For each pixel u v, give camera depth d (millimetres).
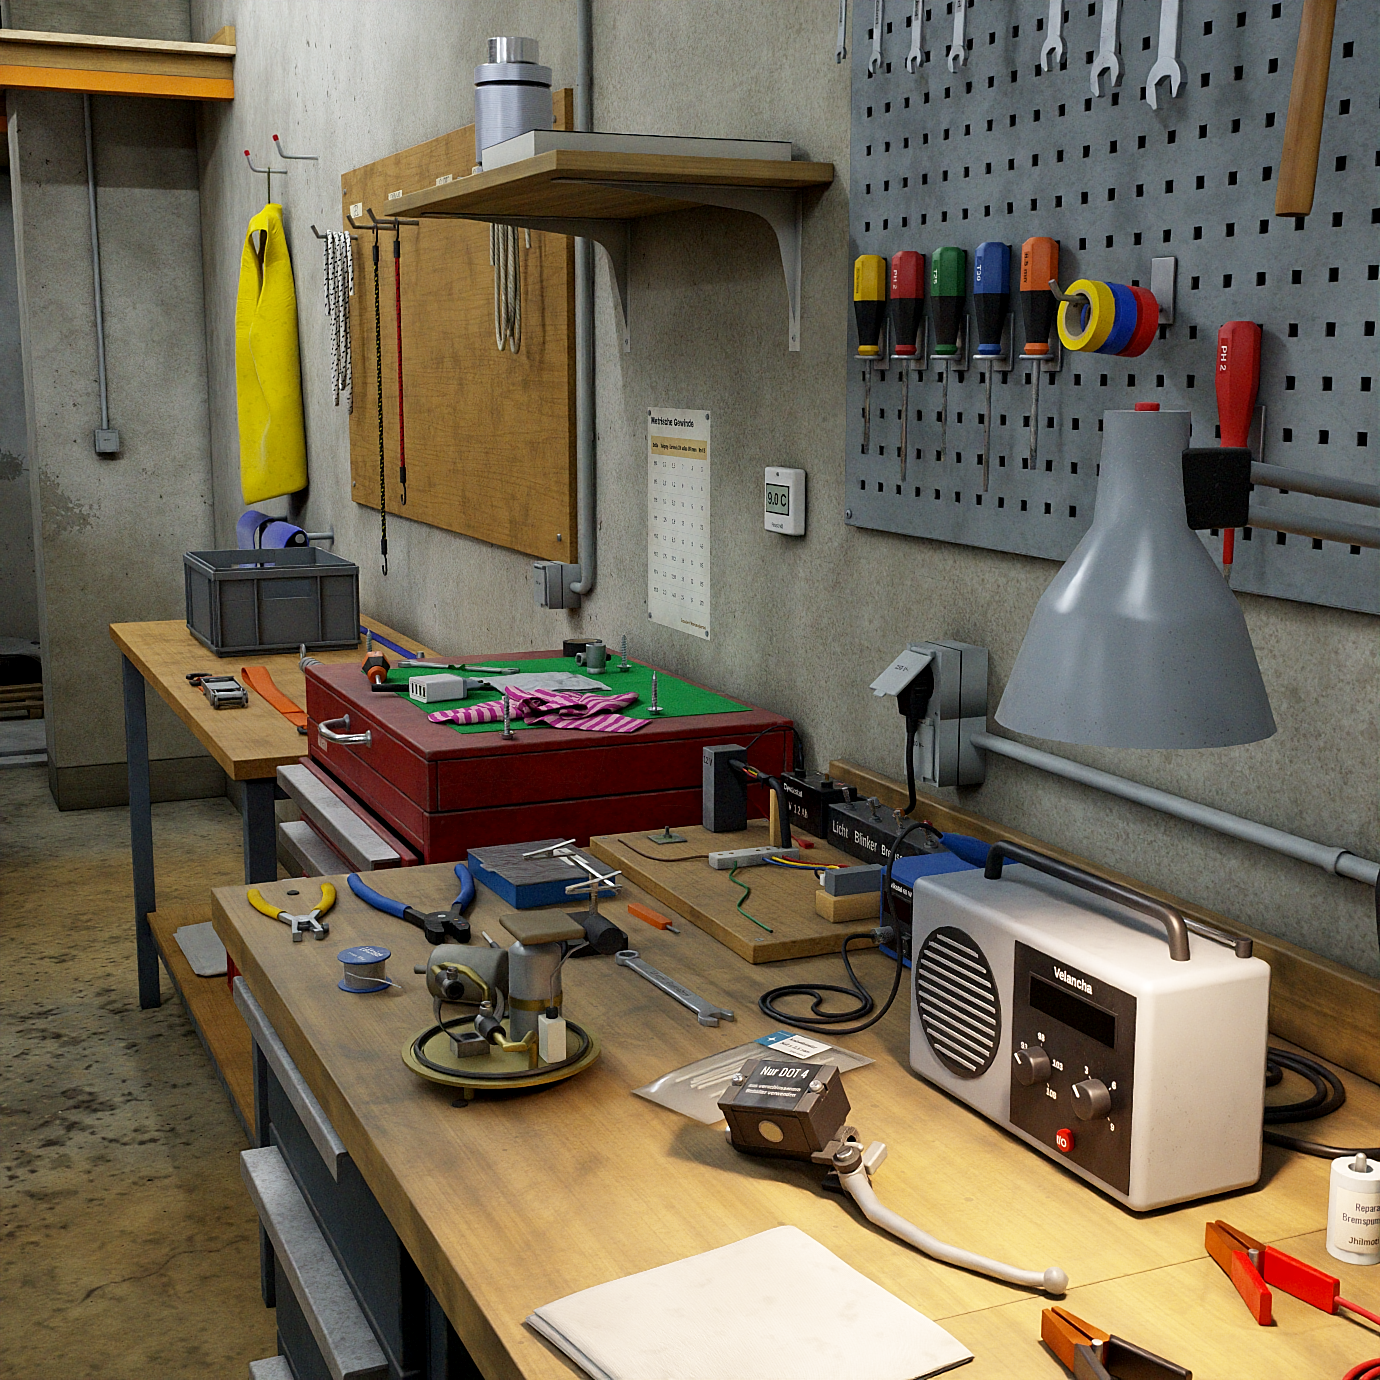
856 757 2050
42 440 5659
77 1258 2957
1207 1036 1115
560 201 2265
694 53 2316
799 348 2108
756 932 1619
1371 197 1280
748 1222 1115
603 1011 1474
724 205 2057
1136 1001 1096
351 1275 1489
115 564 5802
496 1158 1203
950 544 1839
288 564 3893
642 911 1717
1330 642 1364
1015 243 1676
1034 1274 1031
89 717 5844
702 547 2397
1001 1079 1232
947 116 1766
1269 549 1397
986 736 1773
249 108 4912
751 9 2162
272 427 4489
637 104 2494
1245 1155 1144
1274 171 1365
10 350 8154
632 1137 1236
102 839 5522
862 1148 1159
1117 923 1206
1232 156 1406
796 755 2187
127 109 5608
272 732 2824
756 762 2134
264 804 2676
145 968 4068
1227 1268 1049
